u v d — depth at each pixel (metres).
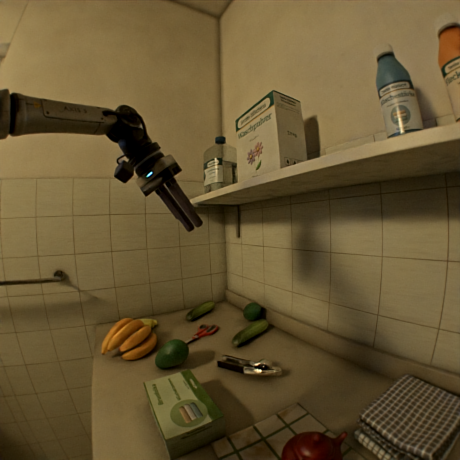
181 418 0.275
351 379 0.397
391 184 0.402
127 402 0.352
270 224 0.771
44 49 0.560
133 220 0.820
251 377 0.458
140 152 0.329
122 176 0.291
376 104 0.409
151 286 0.856
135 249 0.823
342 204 0.519
